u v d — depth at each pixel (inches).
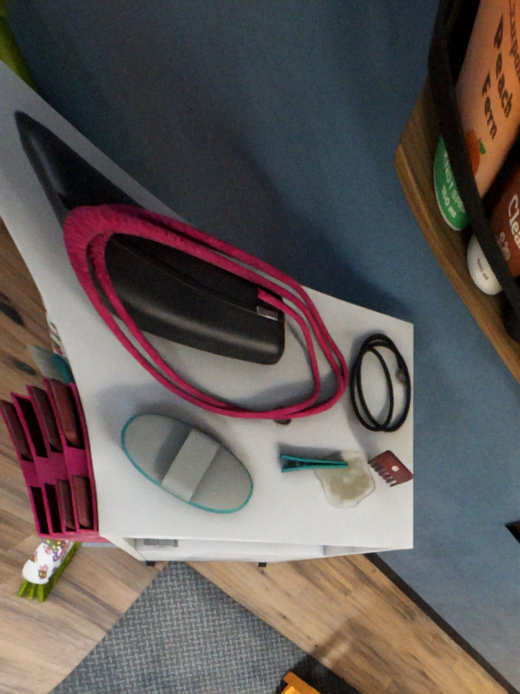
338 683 68.04
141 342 17.31
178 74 25.98
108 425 18.42
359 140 21.23
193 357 19.76
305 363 22.35
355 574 68.31
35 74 33.44
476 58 15.13
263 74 22.85
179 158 29.00
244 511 21.52
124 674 53.34
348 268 25.80
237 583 59.68
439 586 61.29
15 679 48.96
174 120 27.69
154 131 29.18
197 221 31.27
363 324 23.72
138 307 17.37
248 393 21.09
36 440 20.73
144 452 18.15
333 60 20.63
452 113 15.24
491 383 26.84
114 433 18.53
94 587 51.33
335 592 66.89
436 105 15.41
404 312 26.03
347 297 27.61
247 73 23.35
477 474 35.26
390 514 25.58
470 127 15.56
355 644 69.34
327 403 22.43
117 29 27.23
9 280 48.24
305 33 20.97
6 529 47.73
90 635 51.53
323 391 22.96
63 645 50.37
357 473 24.33
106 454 18.45
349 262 25.44
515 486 33.72
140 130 29.92
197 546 33.70
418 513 46.79
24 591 47.83
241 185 26.91
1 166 17.73
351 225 23.74
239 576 59.74
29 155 16.76
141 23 26.05
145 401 18.98
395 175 20.94
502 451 31.36
